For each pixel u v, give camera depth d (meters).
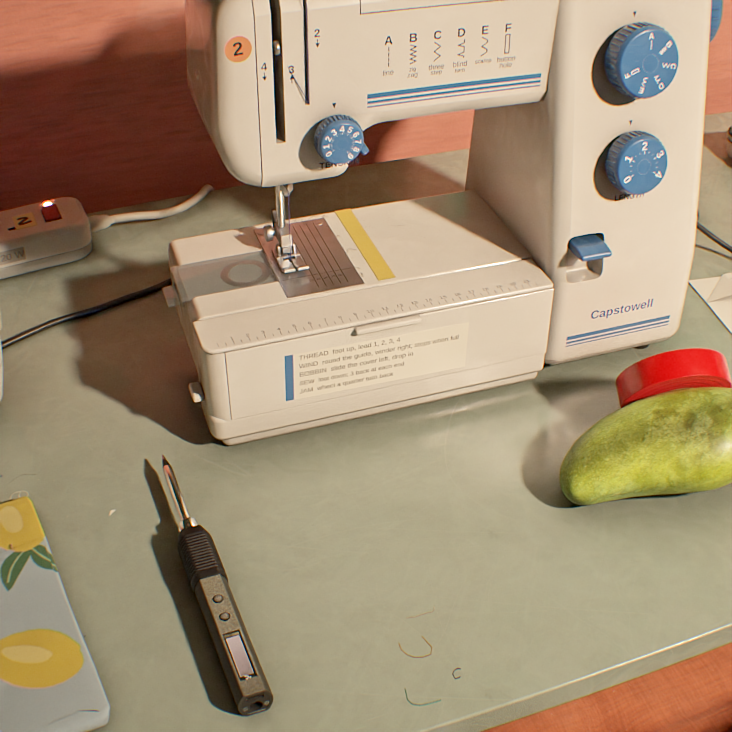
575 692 0.575
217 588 0.594
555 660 0.579
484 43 0.634
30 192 0.977
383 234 0.763
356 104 0.631
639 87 0.648
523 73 0.655
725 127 1.123
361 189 0.999
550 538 0.652
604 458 0.654
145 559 0.637
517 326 0.725
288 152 0.635
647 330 0.775
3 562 0.619
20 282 0.876
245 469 0.700
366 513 0.669
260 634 0.593
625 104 0.674
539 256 0.730
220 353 0.658
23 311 0.842
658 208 0.719
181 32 0.939
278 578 0.626
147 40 0.932
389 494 0.682
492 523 0.662
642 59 0.640
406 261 0.735
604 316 0.752
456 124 1.096
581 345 0.761
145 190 1.018
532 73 0.657
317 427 0.733
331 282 0.713
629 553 0.641
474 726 0.558
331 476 0.695
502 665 0.576
